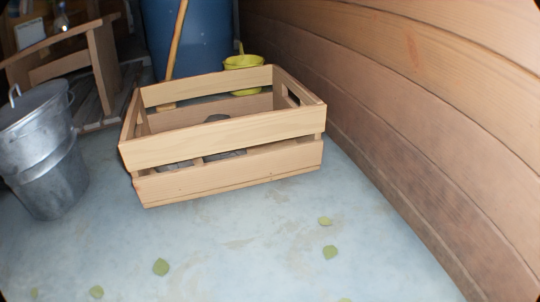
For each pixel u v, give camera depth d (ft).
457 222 1.010
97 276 1.099
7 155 0.959
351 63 1.625
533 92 0.538
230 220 1.475
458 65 0.857
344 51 1.662
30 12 5.569
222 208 1.551
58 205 1.368
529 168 0.613
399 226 1.382
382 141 1.511
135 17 4.629
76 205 1.517
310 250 1.300
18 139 0.981
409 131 1.266
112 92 2.441
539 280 0.509
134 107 1.614
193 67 3.114
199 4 2.669
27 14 5.576
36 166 1.142
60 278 1.032
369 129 1.615
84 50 2.178
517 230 0.663
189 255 1.274
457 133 0.954
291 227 1.429
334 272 1.183
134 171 1.399
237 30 4.524
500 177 0.752
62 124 1.307
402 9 1.056
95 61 2.010
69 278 1.048
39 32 6.512
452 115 0.963
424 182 1.217
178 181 1.497
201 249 1.309
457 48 0.833
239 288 1.128
